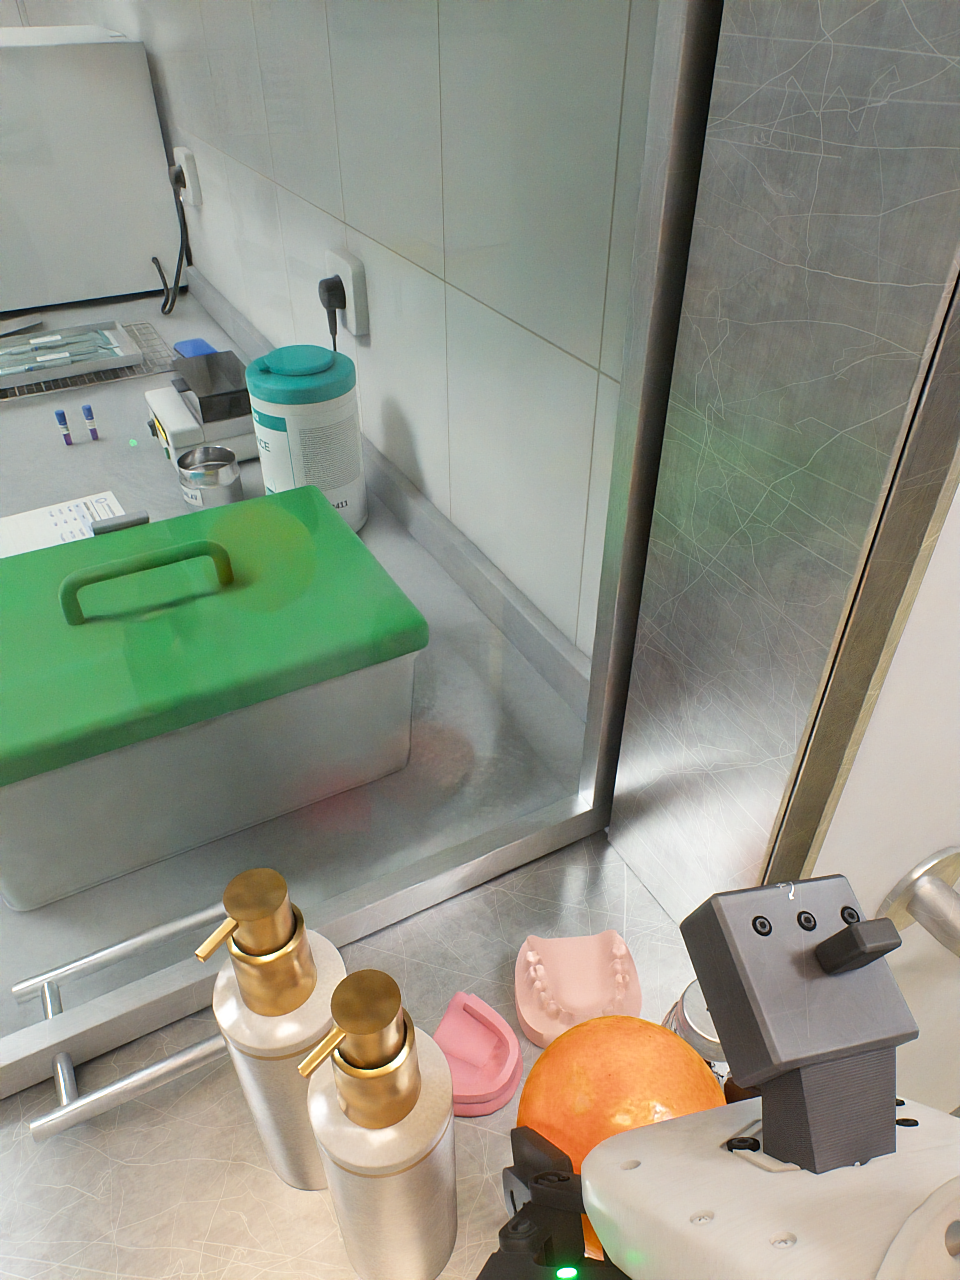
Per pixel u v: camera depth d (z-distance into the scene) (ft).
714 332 1.220
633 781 1.811
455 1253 1.370
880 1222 0.585
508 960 1.767
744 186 1.098
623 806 1.884
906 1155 0.678
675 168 1.166
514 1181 0.916
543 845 1.938
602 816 1.990
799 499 1.172
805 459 1.142
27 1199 1.429
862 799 1.584
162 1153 1.484
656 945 1.794
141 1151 1.486
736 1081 0.703
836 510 1.122
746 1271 0.572
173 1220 1.405
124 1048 1.625
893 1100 0.688
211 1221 1.404
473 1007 1.623
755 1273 0.566
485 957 1.772
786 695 1.312
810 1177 0.660
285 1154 1.352
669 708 1.608
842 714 1.323
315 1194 1.435
